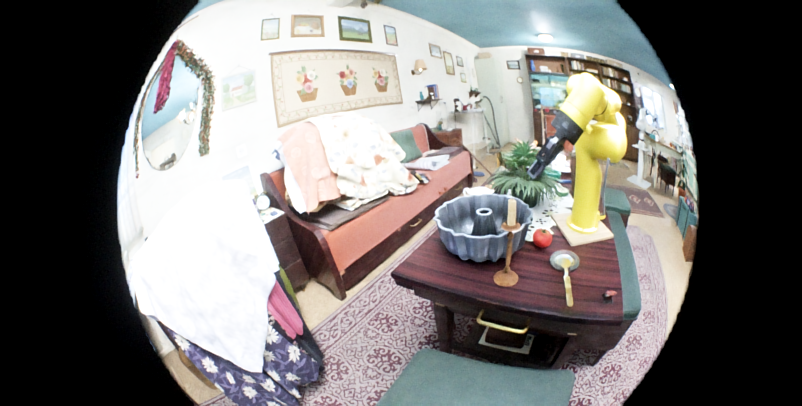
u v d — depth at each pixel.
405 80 2.603
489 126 4.645
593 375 0.492
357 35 1.877
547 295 0.415
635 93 2.445
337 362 0.904
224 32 0.807
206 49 0.744
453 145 2.686
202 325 0.356
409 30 2.509
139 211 0.526
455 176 2.323
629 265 0.558
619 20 0.705
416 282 0.550
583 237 0.542
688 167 1.037
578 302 0.363
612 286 0.353
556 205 0.775
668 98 1.390
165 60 0.351
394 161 1.446
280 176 1.435
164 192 0.763
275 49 1.269
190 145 0.913
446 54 3.329
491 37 3.562
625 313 0.401
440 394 0.400
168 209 0.805
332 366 0.879
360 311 1.236
